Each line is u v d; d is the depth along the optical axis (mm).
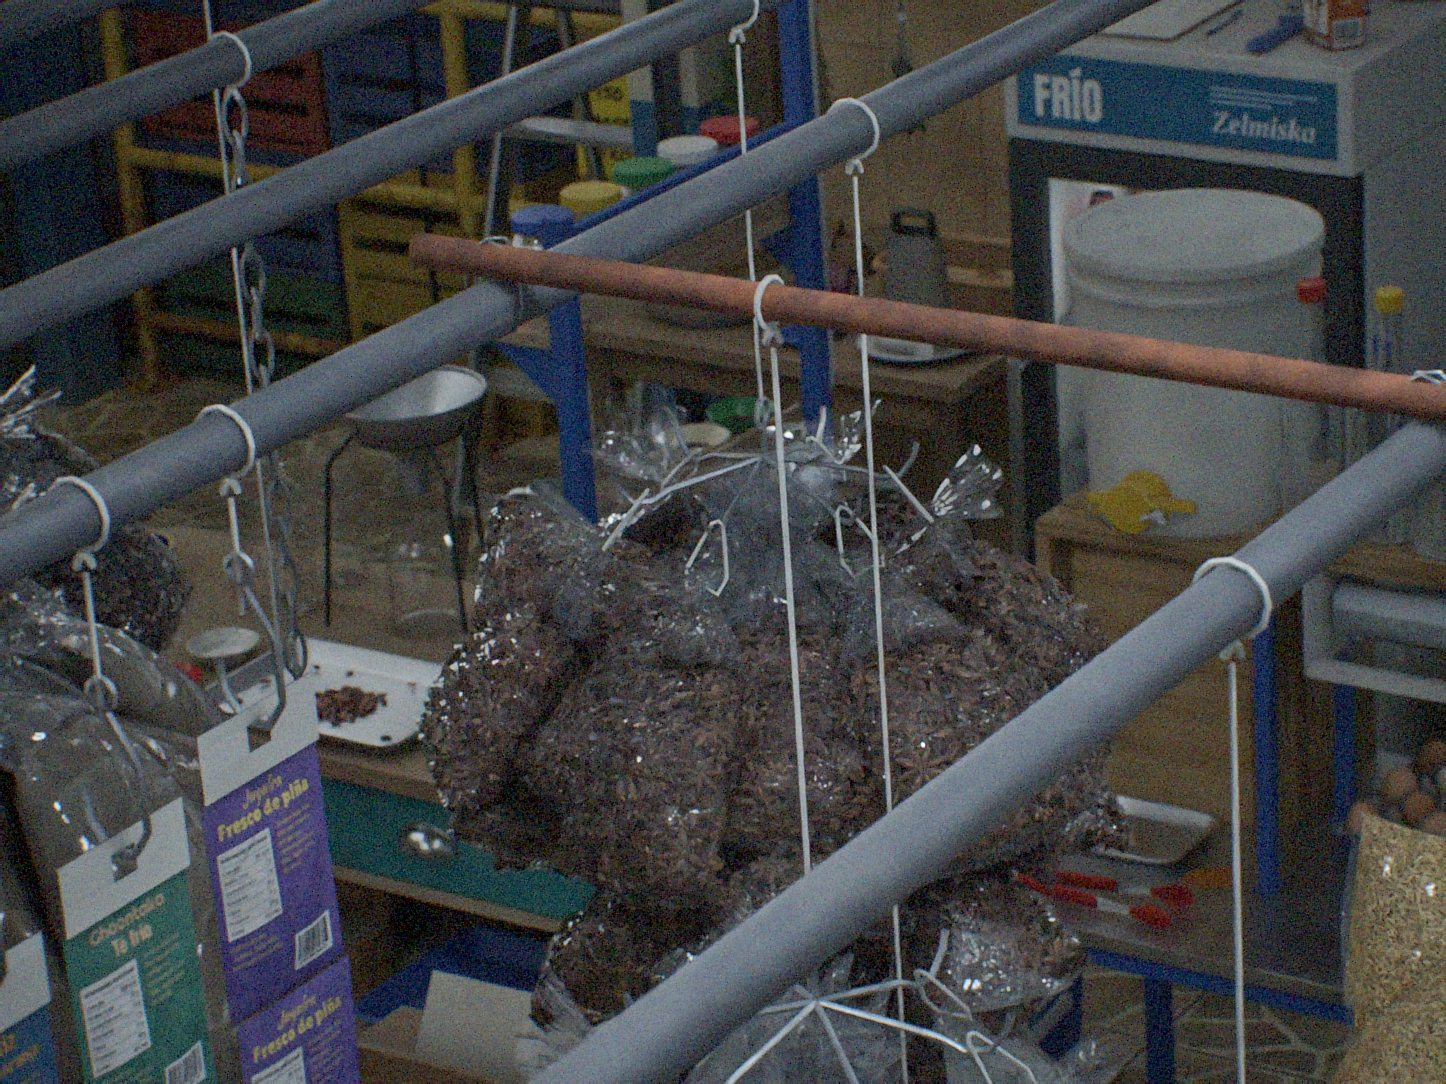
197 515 8737
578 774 2288
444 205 8868
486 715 2318
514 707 2321
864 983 2328
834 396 6892
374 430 5694
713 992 1154
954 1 7232
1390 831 2008
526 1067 3396
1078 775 2312
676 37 2161
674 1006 1143
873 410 6858
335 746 5516
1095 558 5099
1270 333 4884
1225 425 4910
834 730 2248
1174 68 6284
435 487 8812
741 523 7760
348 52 8983
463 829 2352
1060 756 1302
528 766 2320
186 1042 1656
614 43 2122
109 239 9622
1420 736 6731
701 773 2209
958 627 2264
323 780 5546
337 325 9270
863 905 1211
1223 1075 6268
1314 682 5087
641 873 2215
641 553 2382
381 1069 3435
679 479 5325
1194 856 5042
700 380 7036
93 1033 1611
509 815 2362
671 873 2203
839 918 1201
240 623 5937
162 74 2118
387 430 5686
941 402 6767
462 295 1739
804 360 5522
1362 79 6160
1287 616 4990
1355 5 6205
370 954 5837
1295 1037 6365
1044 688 2352
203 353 9538
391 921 5884
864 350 2022
